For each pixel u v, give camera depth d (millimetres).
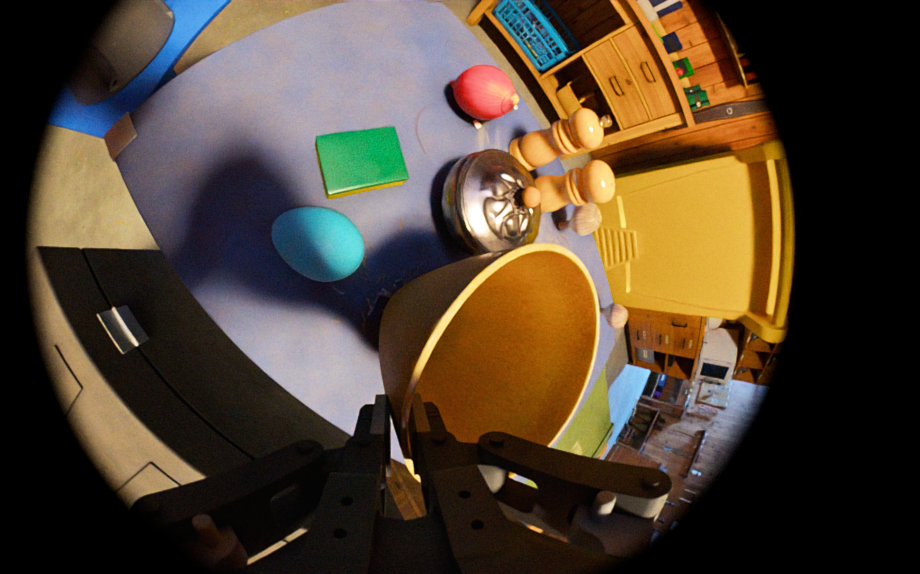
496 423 147
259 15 655
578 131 209
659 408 2096
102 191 430
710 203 547
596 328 129
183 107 154
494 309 209
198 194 167
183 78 149
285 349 196
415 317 103
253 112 186
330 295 216
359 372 223
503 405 160
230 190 180
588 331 135
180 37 191
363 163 207
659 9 441
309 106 209
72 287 119
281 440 358
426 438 64
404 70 252
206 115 166
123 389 133
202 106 163
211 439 215
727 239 490
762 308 318
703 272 621
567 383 138
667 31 542
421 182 256
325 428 553
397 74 248
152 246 541
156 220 148
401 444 74
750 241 381
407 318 111
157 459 125
